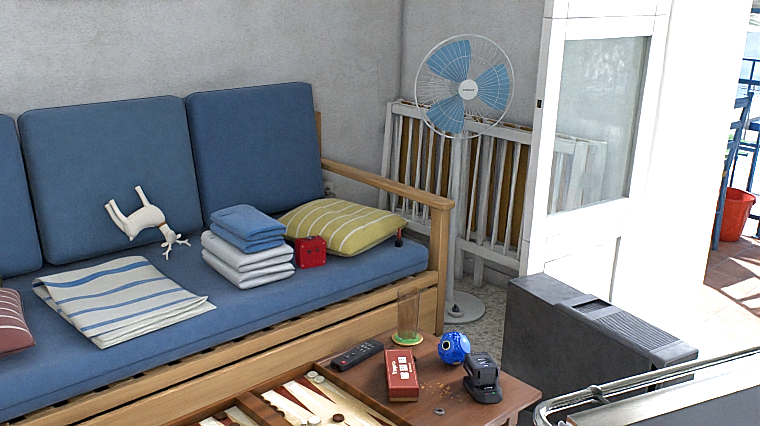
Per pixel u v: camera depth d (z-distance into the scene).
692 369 1.157
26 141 2.405
